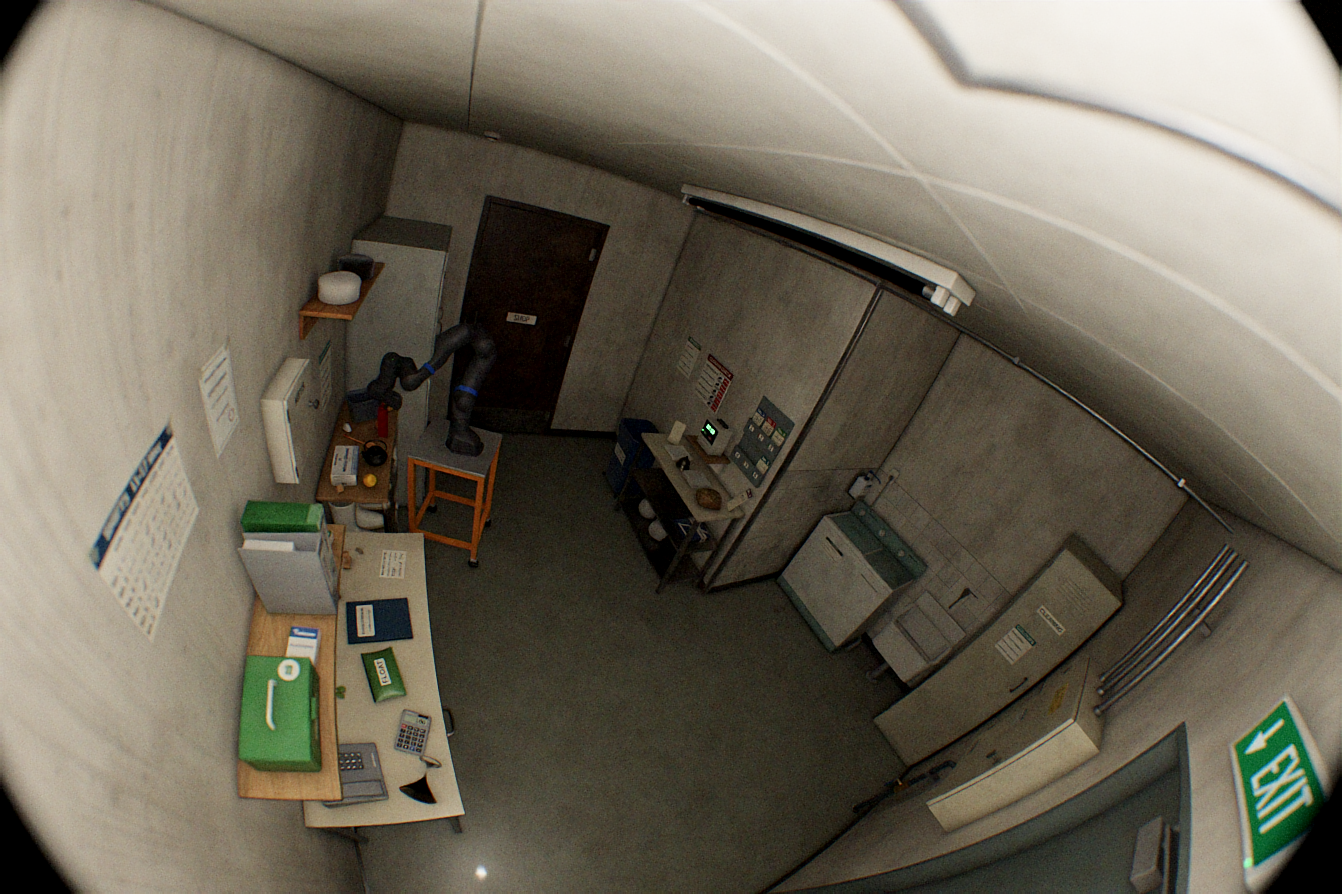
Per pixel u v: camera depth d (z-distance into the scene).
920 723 2.030
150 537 0.328
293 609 0.741
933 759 1.802
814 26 0.185
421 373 1.712
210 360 0.528
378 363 2.013
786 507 2.735
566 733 1.775
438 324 2.942
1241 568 0.399
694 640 2.588
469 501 2.644
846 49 0.197
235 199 0.493
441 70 0.555
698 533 2.806
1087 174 0.161
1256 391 0.156
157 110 0.193
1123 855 0.226
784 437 2.436
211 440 0.553
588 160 2.202
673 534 2.773
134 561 0.280
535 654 2.112
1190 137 0.065
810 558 3.091
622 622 2.528
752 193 1.188
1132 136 0.101
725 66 0.306
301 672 0.591
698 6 0.207
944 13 0.113
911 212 0.531
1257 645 0.238
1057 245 0.298
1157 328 0.265
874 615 2.709
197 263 0.422
